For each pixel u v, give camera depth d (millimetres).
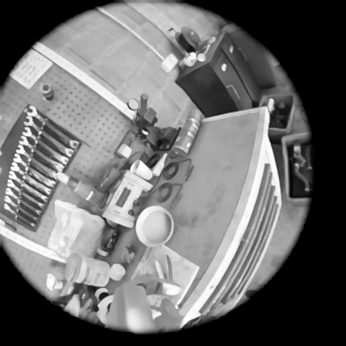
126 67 856
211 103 1077
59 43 604
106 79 798
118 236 610
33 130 580
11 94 487
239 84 1036
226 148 415
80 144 715
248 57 1121
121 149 755
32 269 566
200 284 250
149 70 947
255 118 370
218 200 348
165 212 446
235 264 315
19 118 532
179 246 359
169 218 435
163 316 116
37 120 586
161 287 168
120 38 807
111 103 779
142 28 881
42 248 606
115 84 831
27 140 568
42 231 622
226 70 917
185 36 825
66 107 661
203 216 357
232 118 455
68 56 654
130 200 567
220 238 286
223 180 368
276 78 1232
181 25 1098
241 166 342
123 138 823
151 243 415
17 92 505
